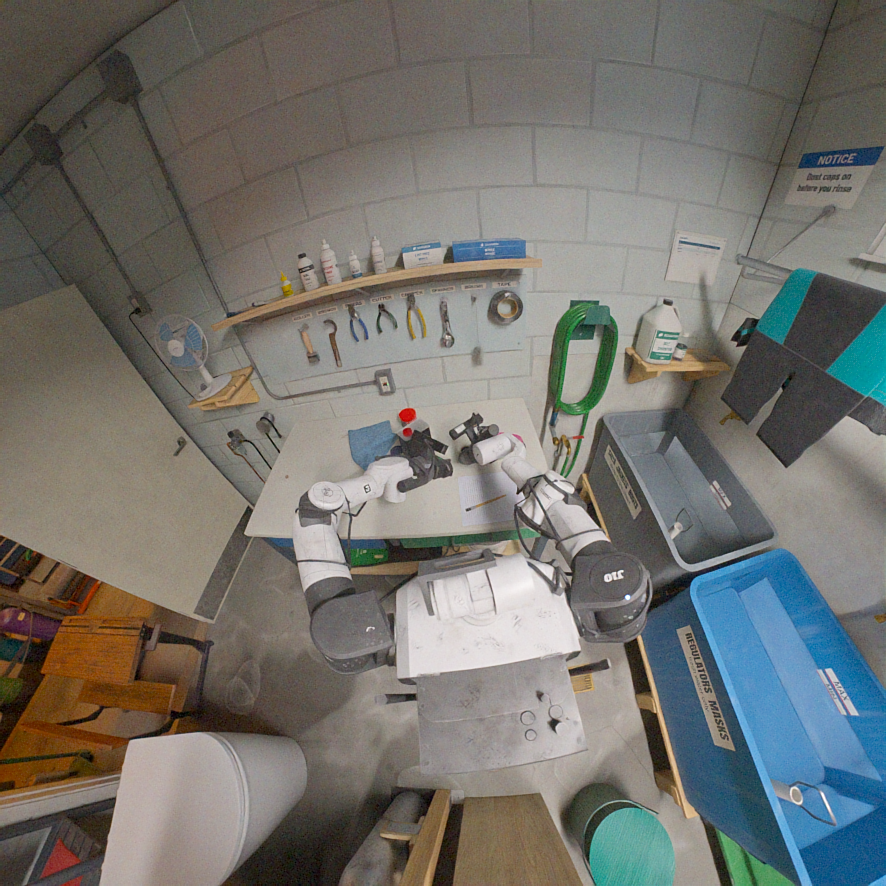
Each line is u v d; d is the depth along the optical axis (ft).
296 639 4.512
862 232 1.144
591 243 2.745
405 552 4.905
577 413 4.261
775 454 1.923
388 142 1.991
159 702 2.688
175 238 2.313
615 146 1.906
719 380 3.547
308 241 2.687
